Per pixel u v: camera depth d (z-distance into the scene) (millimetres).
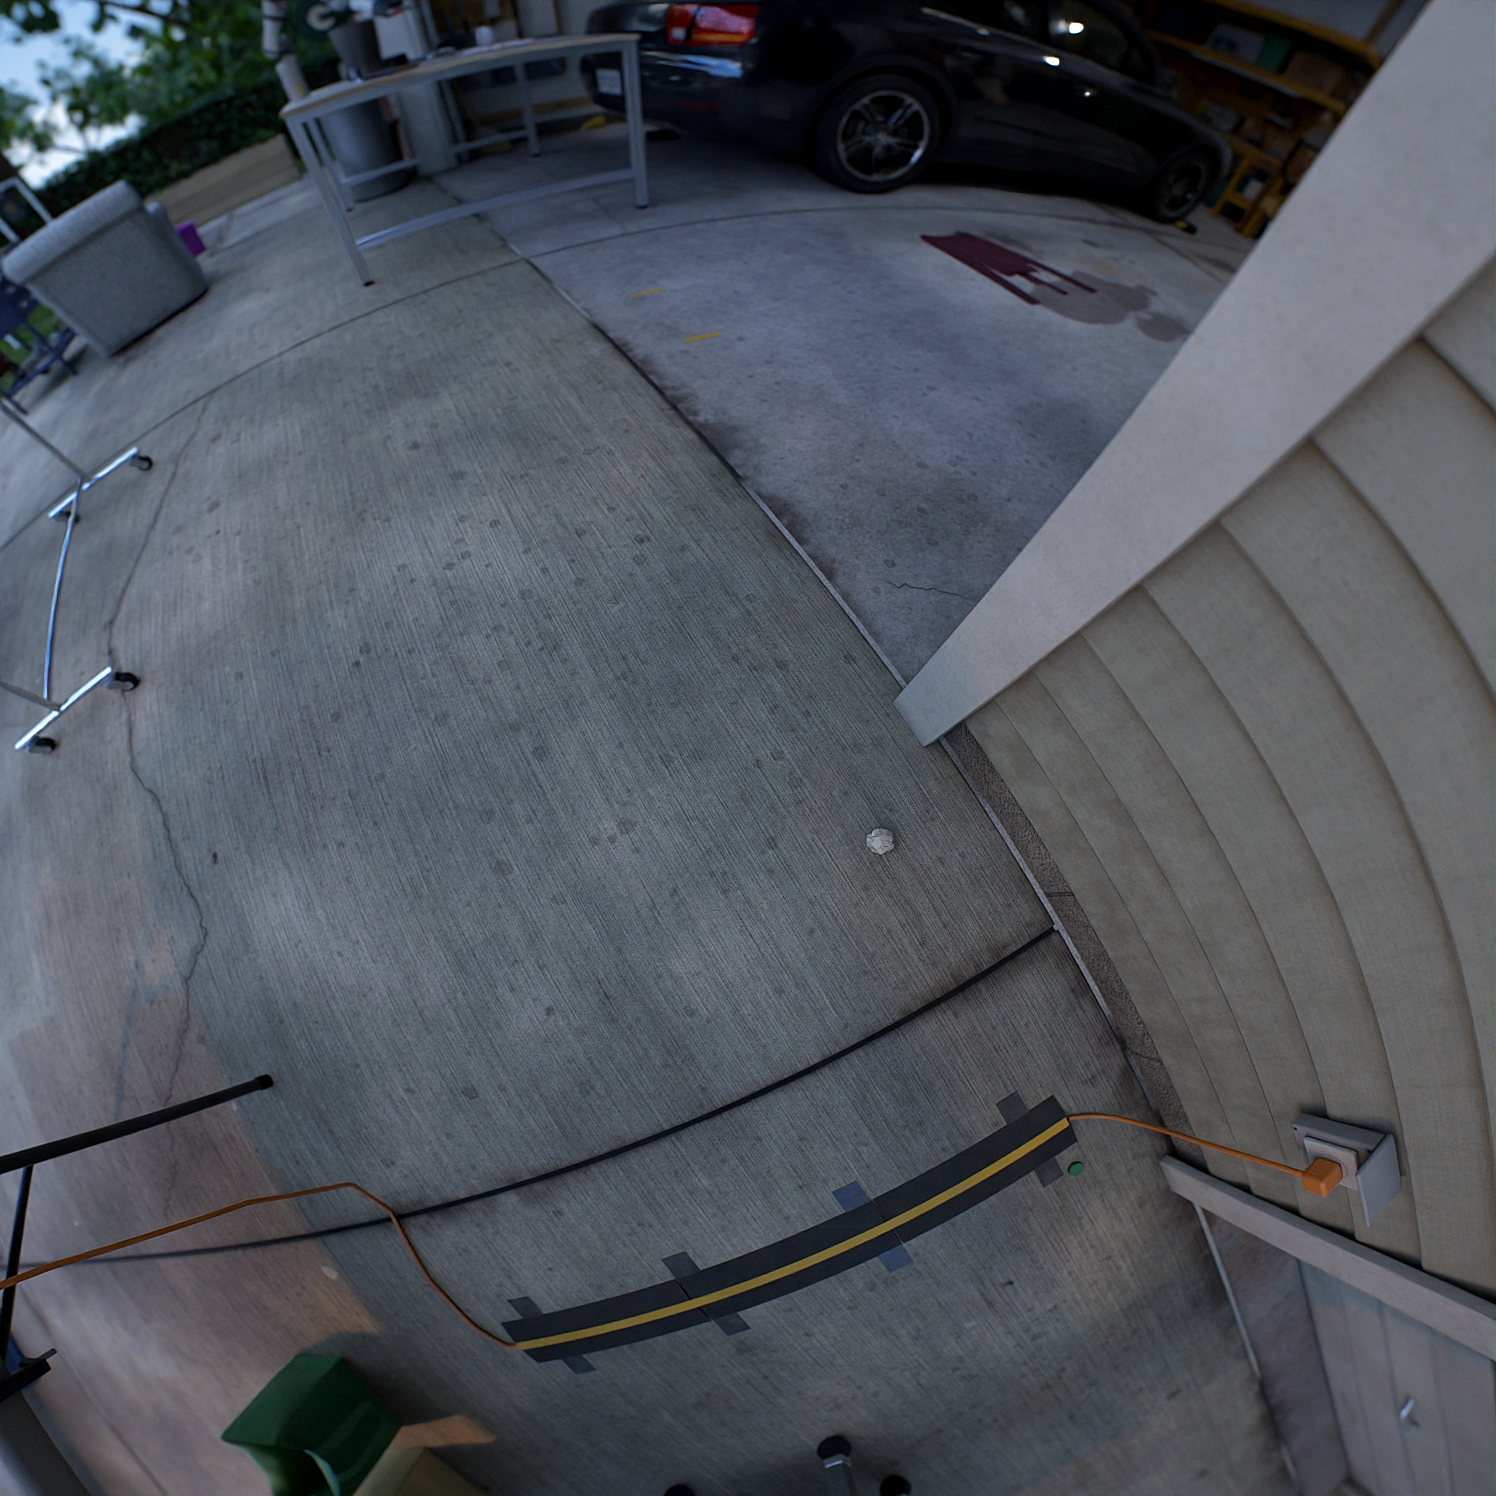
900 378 1331
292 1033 839
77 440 1388
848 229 1675
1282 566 312
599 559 1125
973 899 941
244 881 918
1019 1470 509
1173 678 480
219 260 1921
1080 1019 876
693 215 1693
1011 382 1355
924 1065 858
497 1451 544
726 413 1263
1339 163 87
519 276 1516
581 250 1577
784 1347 681
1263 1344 567
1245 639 381
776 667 1059
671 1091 843
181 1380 489
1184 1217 733
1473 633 186
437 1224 745
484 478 1195
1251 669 387
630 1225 765
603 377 1308
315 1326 629
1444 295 93
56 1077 739
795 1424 606
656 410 1264
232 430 1301
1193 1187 679
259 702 1027
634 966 903
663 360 1332
